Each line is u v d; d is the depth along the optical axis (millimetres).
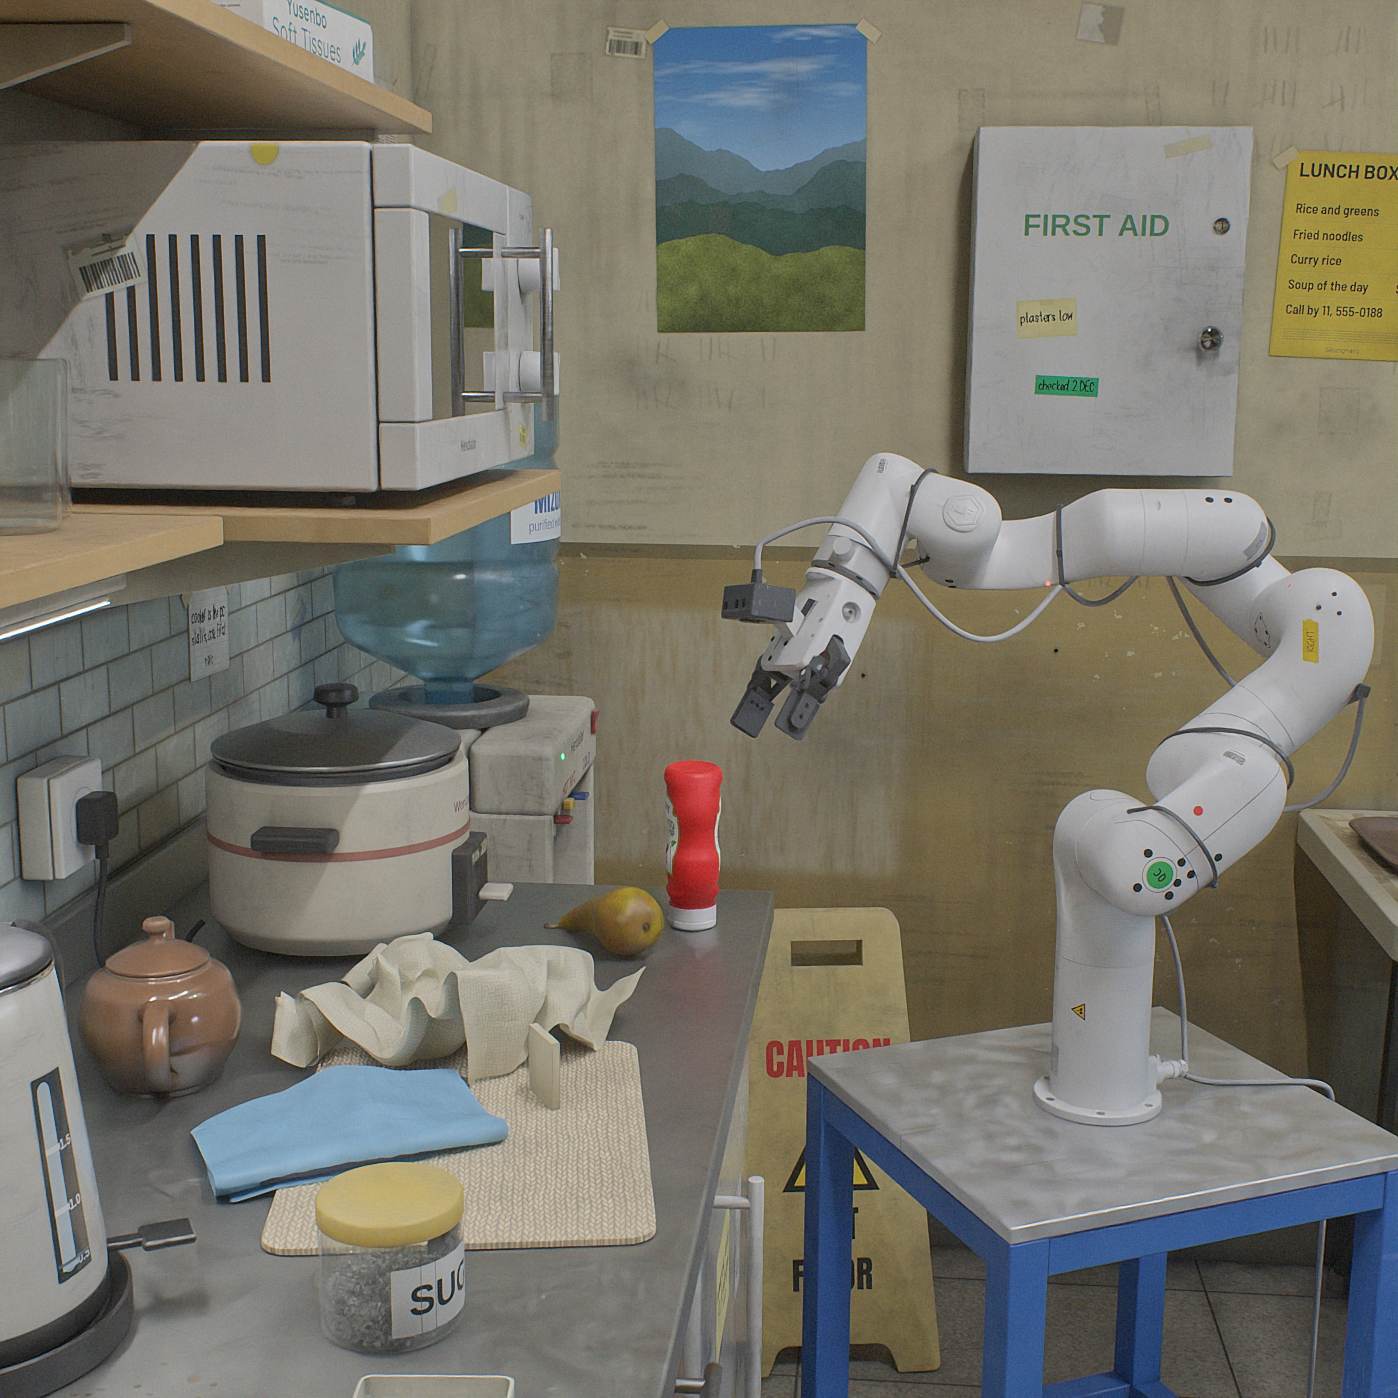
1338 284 2621
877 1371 2585
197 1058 1340
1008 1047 2006
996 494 2718
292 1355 1012
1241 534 1792
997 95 2615
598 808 2860
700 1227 1169
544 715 2252
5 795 1491
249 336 1326
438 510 1347
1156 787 1804
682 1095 1368
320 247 1310
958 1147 1754
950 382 2694
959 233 2654
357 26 1654
